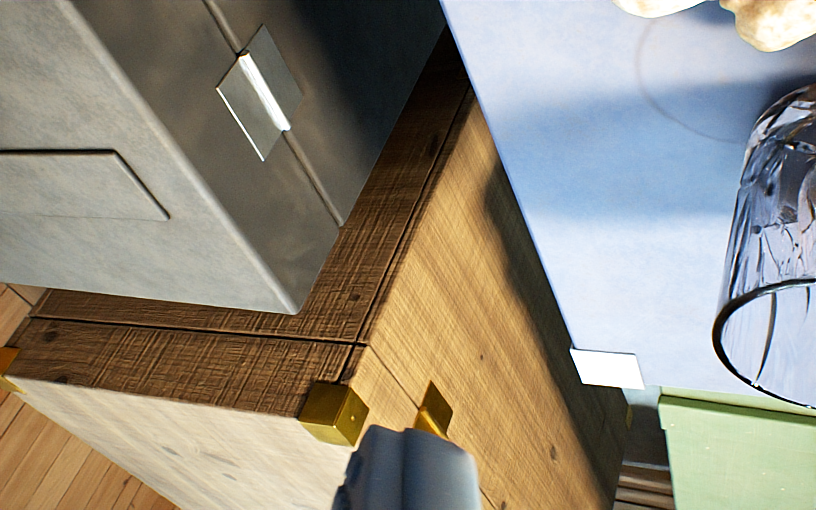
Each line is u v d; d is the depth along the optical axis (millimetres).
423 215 819
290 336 779
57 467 2416
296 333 776
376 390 740
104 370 858
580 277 430
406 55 773
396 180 876
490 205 961
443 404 857
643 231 382
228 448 852
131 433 941
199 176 523
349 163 690
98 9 441
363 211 863
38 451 2353
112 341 887
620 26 294
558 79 324
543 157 364
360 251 820
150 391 805
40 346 936
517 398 1049
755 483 778
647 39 295
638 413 1827
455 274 881
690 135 325
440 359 853
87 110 495
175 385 796
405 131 932
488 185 955
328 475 809
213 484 1015
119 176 537
